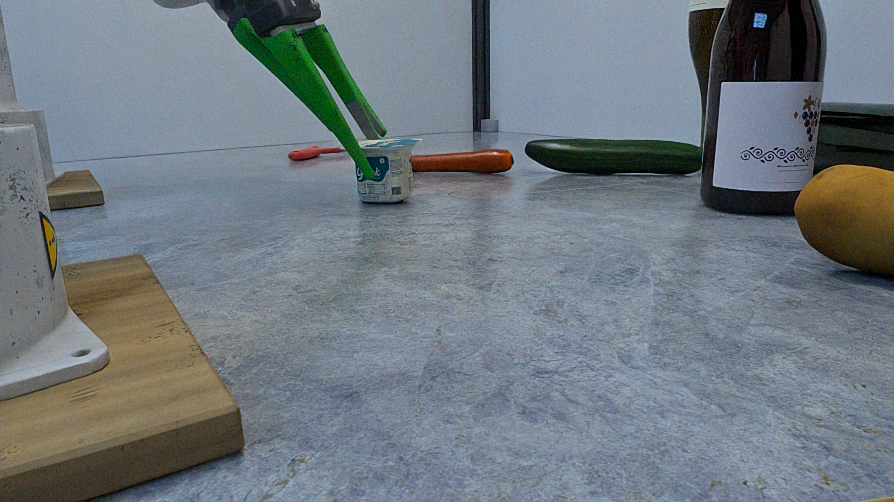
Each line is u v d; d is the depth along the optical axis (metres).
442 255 0.361
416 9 1.241
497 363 0.219
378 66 1.221
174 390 0.171
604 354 0.224
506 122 1.324
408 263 0.346
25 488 0.136
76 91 0.937
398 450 0.167
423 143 1.098
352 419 0.183
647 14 0.977
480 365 0.217
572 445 0.167
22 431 0.150
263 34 0.452
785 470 0.153
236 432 0.164
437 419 0.182
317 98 0.471
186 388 0.172
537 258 0.351
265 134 1.122
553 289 0.297
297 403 0.193
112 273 0.286
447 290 0.299
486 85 1.344
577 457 0.162
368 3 1.180
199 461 0.159
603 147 0.657
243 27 0.524
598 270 0.326
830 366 0.209
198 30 1.019
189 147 1.051
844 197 0.290
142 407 0.162
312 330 0.252
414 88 1.277
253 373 0.214
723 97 0.446
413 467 0.159
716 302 0.274
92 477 0.145
